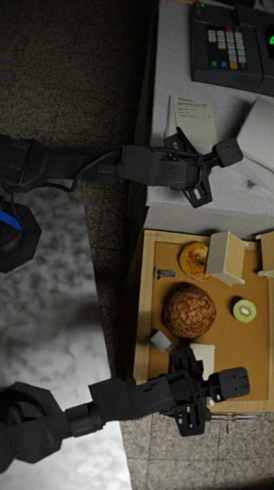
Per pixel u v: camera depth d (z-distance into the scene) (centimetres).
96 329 105.1
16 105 207.3
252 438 159.7
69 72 218.4
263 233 103.4
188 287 91.8
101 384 55.9
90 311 106.6
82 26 233.8
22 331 103.0
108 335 170.7
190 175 71.8
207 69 100.9
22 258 108.8
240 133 89.6
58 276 109.0
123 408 54.0
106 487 90.8
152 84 109.1
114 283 178.8
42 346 102.2
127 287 165.7
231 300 97.6
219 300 97.3
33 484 89.1
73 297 107.4
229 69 100.5
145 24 239.3
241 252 96.0
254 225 99.3
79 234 113.7
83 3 243.1
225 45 104.1
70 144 201.2
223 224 100.5
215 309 90.7
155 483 150.0
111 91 215.7
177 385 59.1
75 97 212.1
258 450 157.8
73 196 117.5
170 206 93.3
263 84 102.1
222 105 103.4
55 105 209.1
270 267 95.2
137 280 139.7
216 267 92.7
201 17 109.3
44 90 212.3
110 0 246.4
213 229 103.9
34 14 235.8
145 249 100.1
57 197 117.0
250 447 158.2
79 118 207.3
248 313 93.4
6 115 204.5
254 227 100.4
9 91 210.4
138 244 118.6
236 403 89.0
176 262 99.7
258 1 125.1
